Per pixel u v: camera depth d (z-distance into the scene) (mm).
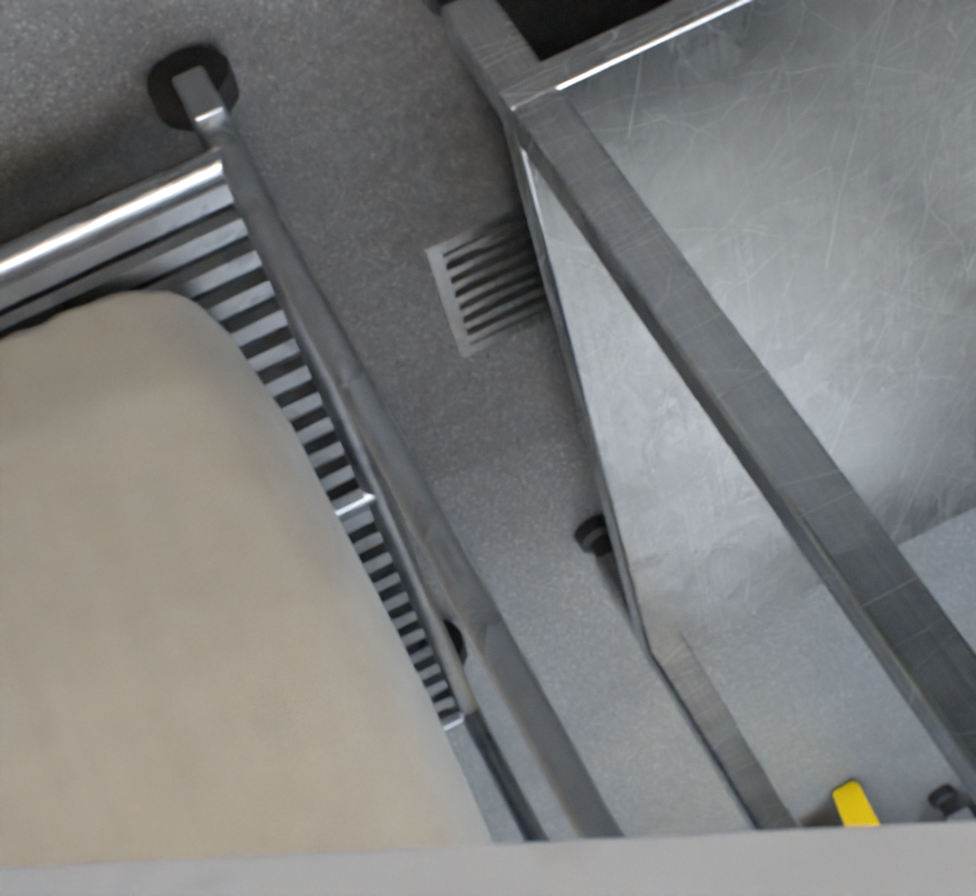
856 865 51
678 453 1677
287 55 1408
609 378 1559
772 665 2405
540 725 1006
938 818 3000
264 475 1205
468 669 2116
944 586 2445
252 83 1413
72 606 1147
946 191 1567
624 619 1962
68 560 1164
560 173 1259
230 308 1394
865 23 1384
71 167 1400
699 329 1163
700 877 51
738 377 1137
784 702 2493
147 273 1336
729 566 1850
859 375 1707
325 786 1060
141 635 1126
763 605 1932
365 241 1578
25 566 1169
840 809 2739
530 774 2348
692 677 1876
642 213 1225
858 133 1469
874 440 1795
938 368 1752
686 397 1622
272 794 1056
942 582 2435
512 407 1816
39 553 1174
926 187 1552
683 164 1412
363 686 1110
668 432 1648
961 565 2423
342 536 1255
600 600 2127
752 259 1525
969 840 53
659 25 1318
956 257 1639
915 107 1474
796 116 1425
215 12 1355
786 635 2364
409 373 1719
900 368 1726
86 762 1085
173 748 1082
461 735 2212
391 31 1432
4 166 1374
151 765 1076
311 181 1506
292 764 1067
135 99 1380
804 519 1073
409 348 1695
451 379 1749
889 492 1875
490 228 1627
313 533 1188
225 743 1078
